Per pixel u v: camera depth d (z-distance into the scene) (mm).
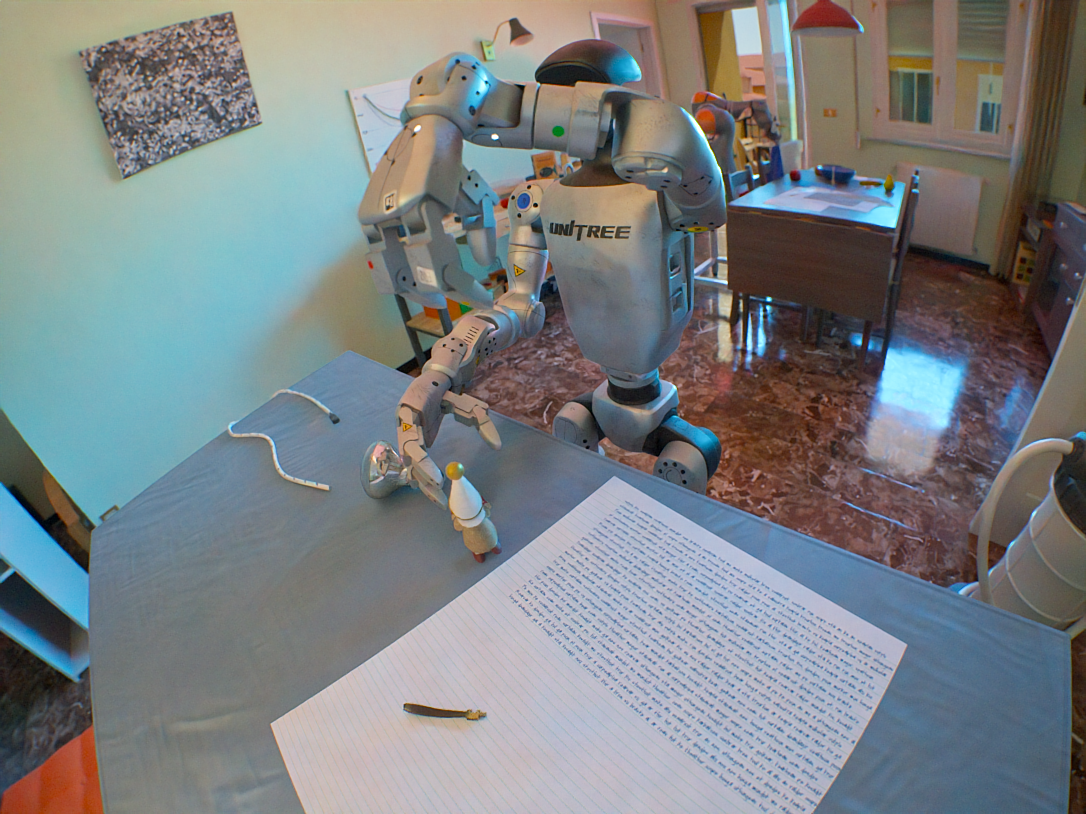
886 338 1831
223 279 1734
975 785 178
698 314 2628
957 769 193
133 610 461
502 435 657
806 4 2399
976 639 265
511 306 706
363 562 502
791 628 343
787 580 384
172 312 1591
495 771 292
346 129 1915
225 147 1522
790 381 1942
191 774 279
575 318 697
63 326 1216
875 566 364
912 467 1368
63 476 1322
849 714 264
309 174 1872
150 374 1579
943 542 1091
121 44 986
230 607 461
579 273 621
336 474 651
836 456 1518
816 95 2849
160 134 1266
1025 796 154
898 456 1430
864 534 1221
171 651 405
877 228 1445
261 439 783
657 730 301
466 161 2504
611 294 610
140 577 515
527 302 705
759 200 1882
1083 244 1150
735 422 1797
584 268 607
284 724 333
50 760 536
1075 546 499
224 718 335
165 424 1685
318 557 517
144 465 1635
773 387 1932
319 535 549
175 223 1479
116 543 590
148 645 411
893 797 199
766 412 1806
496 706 342
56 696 1025
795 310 2140
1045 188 1840
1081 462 467
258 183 1703
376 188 282
